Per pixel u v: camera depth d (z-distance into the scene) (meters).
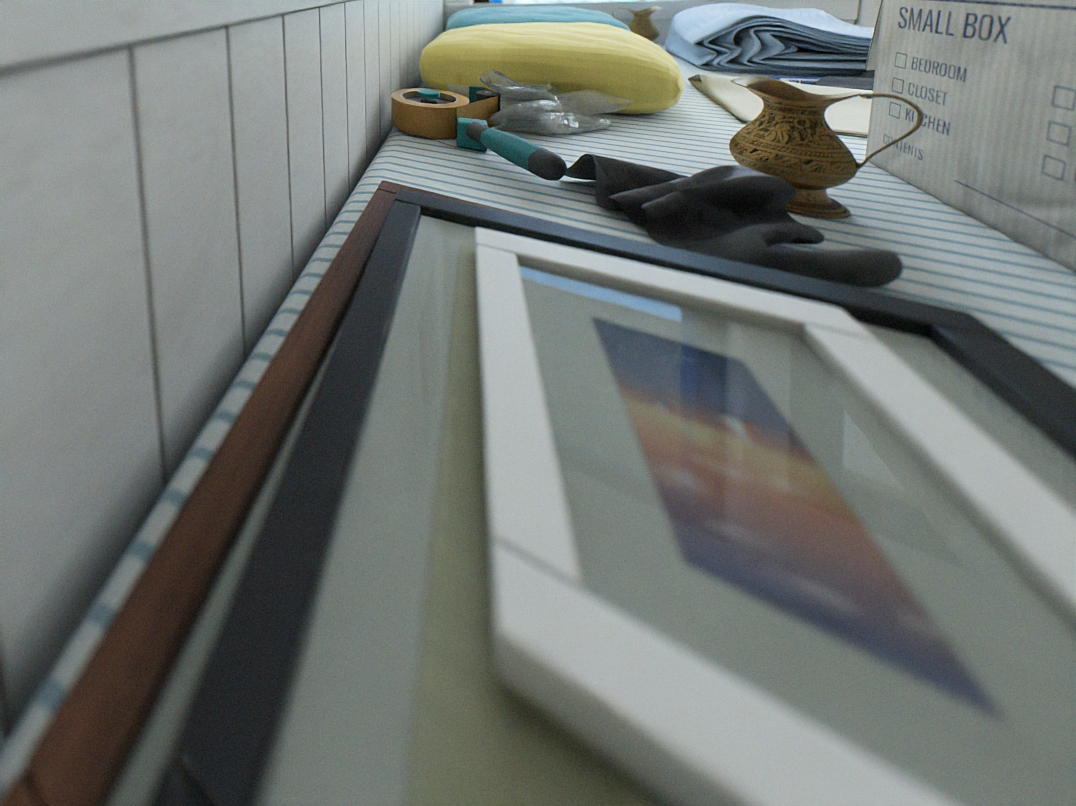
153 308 0.213
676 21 1.017
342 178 0.488
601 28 0.783
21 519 0.153
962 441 0.154
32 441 0.157
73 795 0.110
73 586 0.173
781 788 0.093
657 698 0.105
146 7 0.198
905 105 0.406
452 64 0.761
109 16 0.179
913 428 0.160
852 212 0.364
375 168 0.510
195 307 0.244
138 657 0.133
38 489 0.159
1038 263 0.294
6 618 0.149
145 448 0.209
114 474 0.192
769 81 0.406
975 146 0.344
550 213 0.389
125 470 0.197
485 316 0.226
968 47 0.351
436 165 0.501
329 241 0.373
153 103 0.211
